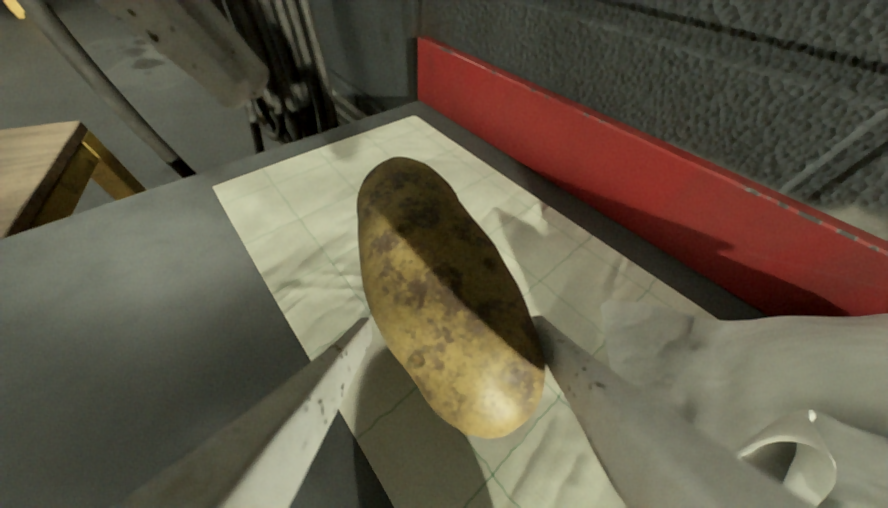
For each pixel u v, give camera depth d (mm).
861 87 150
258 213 261
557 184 302
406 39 391
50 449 152
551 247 250
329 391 63
